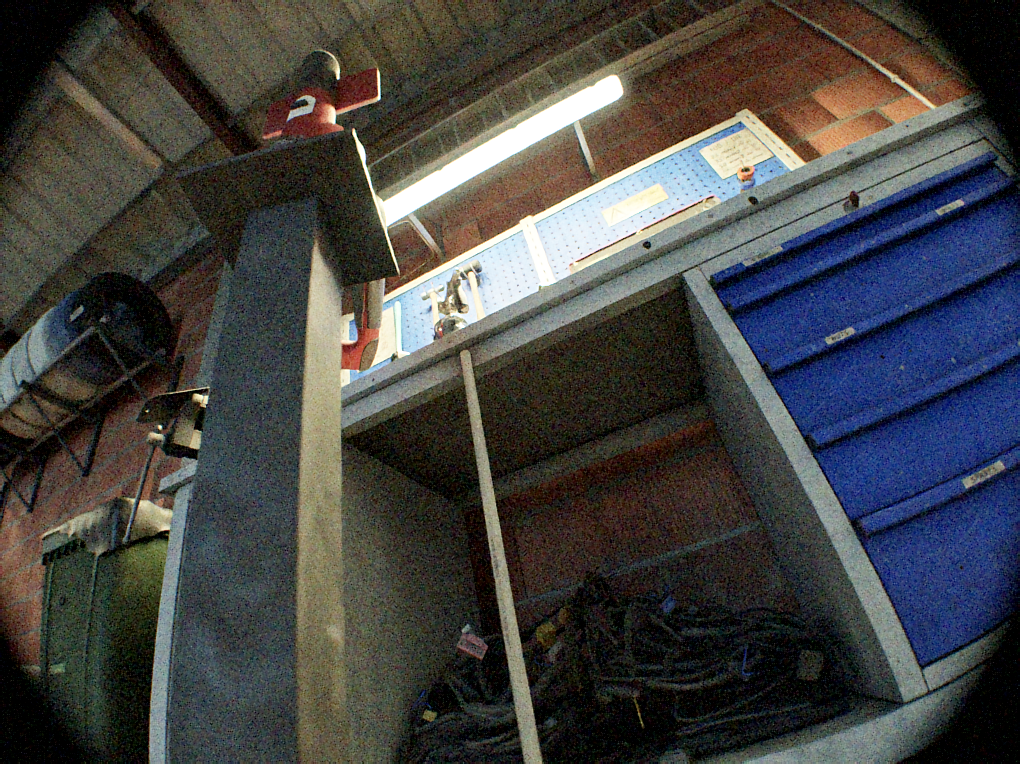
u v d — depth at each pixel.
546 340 0.935
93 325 2.527
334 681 0.370
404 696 0.902
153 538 1.282
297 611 0.338
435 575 1.195
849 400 0.640
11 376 2.880
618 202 1.953
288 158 0.594
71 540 1.245
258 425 0.431
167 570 1.076
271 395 0.449
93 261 4.528
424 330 2.092
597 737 1.059
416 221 2.160
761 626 0.789
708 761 0.575
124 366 2.620
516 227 2.138
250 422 0.434
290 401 0.443
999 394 0.551
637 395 1.281
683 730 0.643
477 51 3.634
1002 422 0.536
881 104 1.678
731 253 0.829
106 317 2.572
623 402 1.296
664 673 0.709
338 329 0.613
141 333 3.202
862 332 0.652
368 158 3.226
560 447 1.435
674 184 1.870
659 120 2.155
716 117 2.012
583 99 1.789
